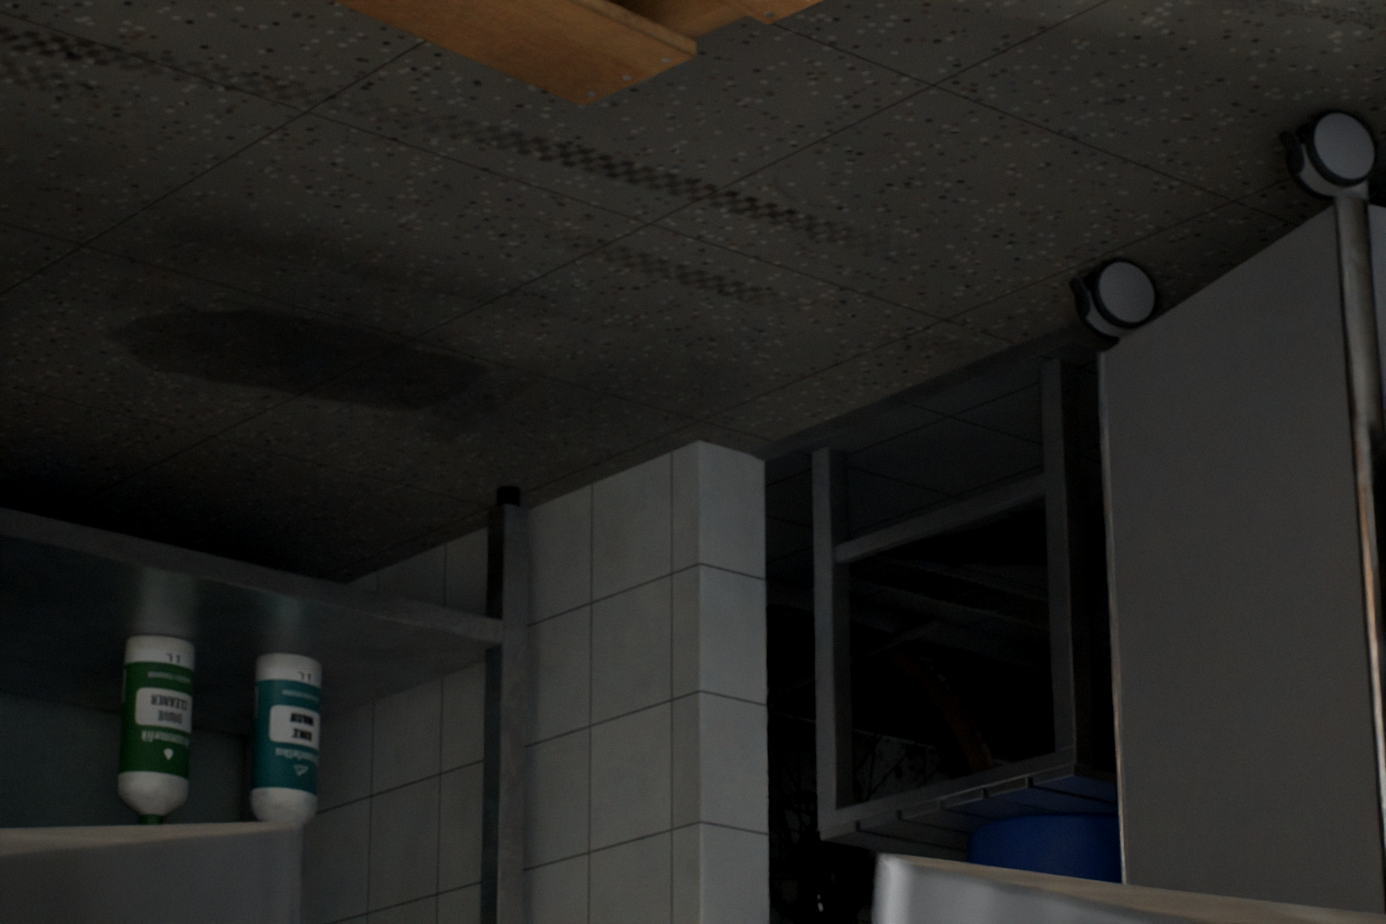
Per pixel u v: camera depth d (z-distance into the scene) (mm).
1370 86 2946
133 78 2928
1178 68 2912
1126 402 3256
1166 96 2965
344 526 4125
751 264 3331
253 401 3702
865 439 3809
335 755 4279
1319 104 2981
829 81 2935
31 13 2809
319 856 4258
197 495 4011
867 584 4342
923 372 3619
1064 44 2867
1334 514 2896
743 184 3145
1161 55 2887
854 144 3060
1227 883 2975
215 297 3412
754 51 2879
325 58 2891
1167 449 3172
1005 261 3324
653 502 3866
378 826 4167
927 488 3974
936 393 3667
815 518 3819
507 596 3924
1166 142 3057
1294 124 3021
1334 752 2848
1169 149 3072
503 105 2981
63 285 3381
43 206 3192
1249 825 2954
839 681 3742
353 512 4073
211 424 3773
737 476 3847
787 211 3206
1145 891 188
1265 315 3043
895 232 3254
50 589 3694
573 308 3442
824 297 3414
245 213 3208
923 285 3384
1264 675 2964
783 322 3479
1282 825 2906
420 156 3084
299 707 3921
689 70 2914
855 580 4325
